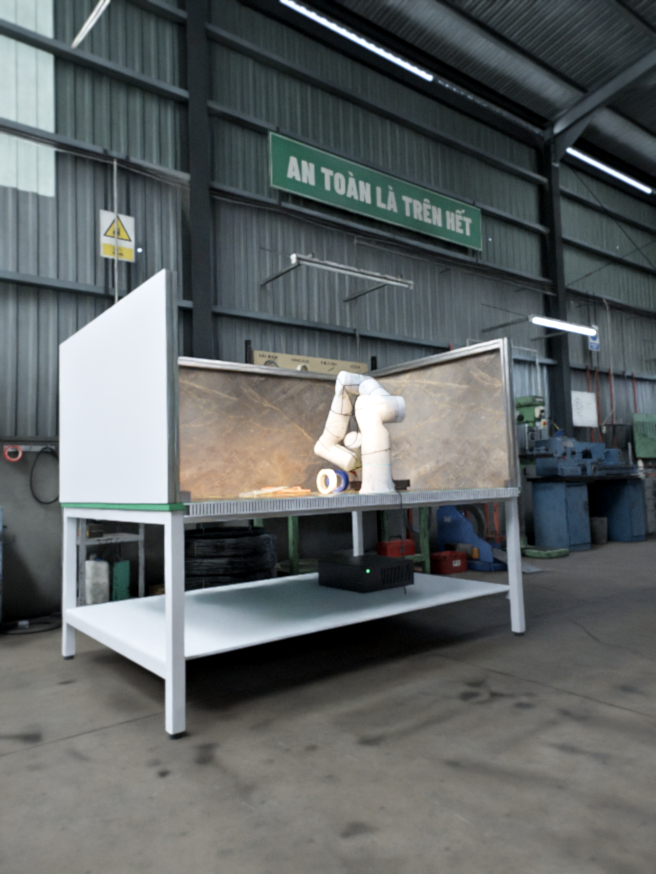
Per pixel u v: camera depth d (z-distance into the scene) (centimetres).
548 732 190.5
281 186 531.8
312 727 199.2
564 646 285.2
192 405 344.7
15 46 423.1
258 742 189.1
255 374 372.1
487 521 635.2
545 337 729.9
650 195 952.8
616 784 158.2
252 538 385.3
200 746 187.8
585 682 235.3
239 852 133.6
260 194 532.9
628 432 875.5
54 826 147.0
